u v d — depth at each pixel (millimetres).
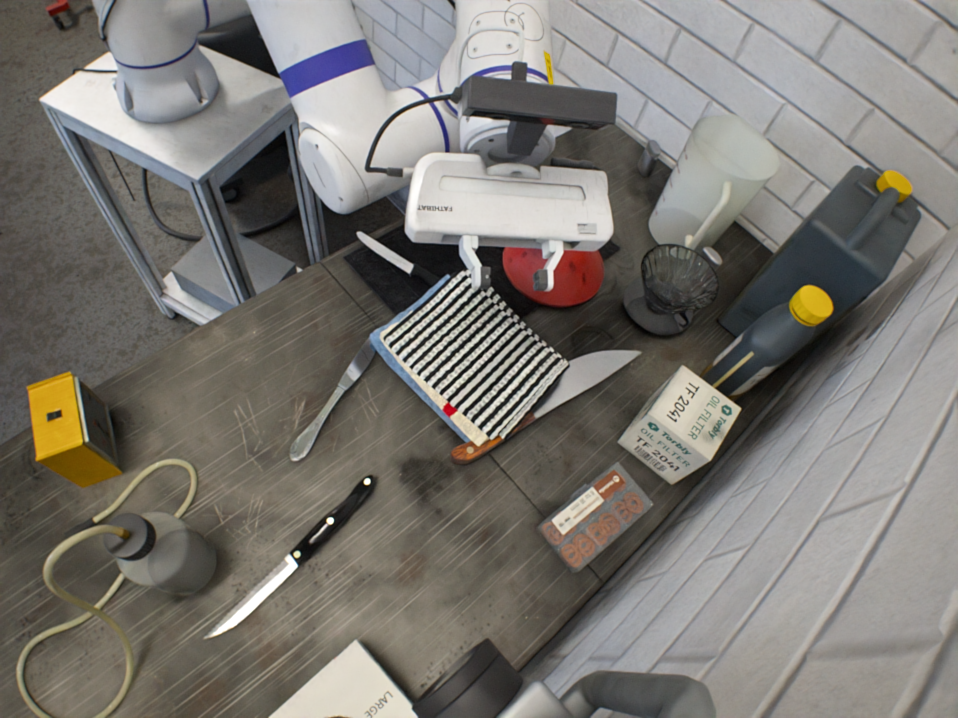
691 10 867
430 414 730
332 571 618
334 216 2022
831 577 255
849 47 719
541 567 654
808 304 619
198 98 1036
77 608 553
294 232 1960
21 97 2123
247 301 774
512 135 479
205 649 558
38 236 1799
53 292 1703
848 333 798
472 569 642
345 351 758
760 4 779
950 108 660
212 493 640
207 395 698
